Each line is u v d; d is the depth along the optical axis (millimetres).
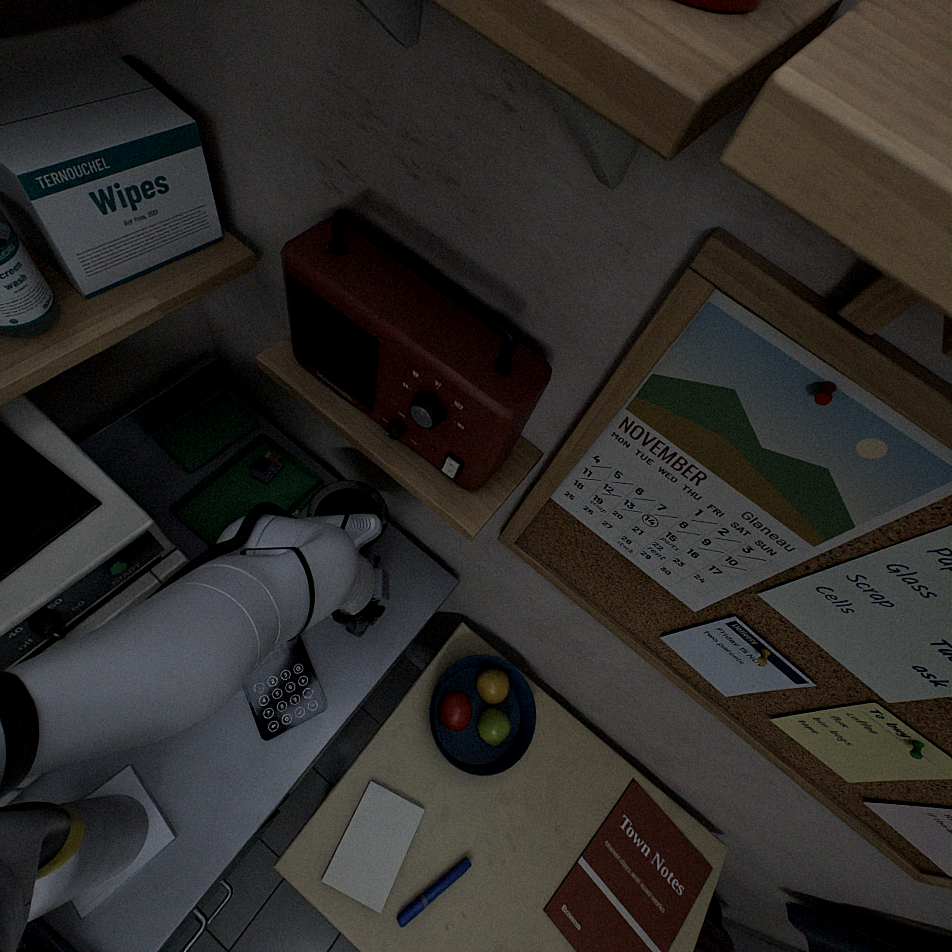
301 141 471
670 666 674
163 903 638
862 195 106
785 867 927
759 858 977
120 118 463
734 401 367
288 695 750
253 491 900
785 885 988
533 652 981
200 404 953
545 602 803
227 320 826
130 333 532
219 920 1303
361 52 377
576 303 407
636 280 364
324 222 437
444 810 891
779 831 839
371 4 299
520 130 344
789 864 906
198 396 938
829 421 335
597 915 871
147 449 892
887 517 355
